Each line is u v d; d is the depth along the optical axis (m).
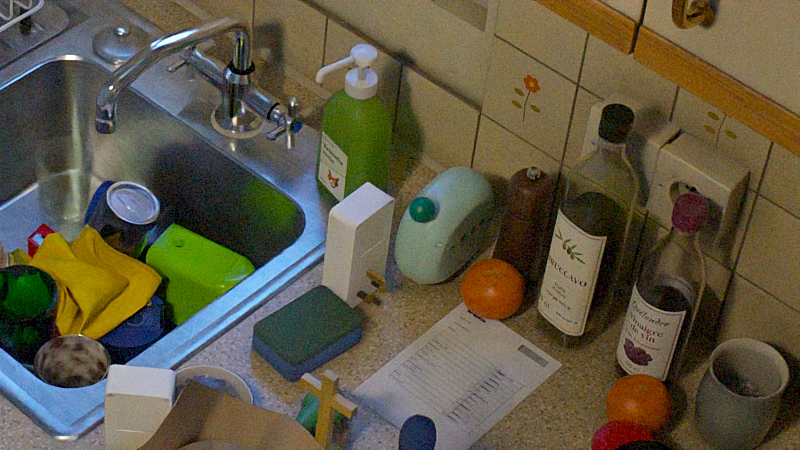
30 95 2.274
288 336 1.908
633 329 1.854
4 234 2.281
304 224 2.072
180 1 2.355
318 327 1.918
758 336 1.888
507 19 1.960
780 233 1.808
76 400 1.878
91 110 2.306
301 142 2.168
